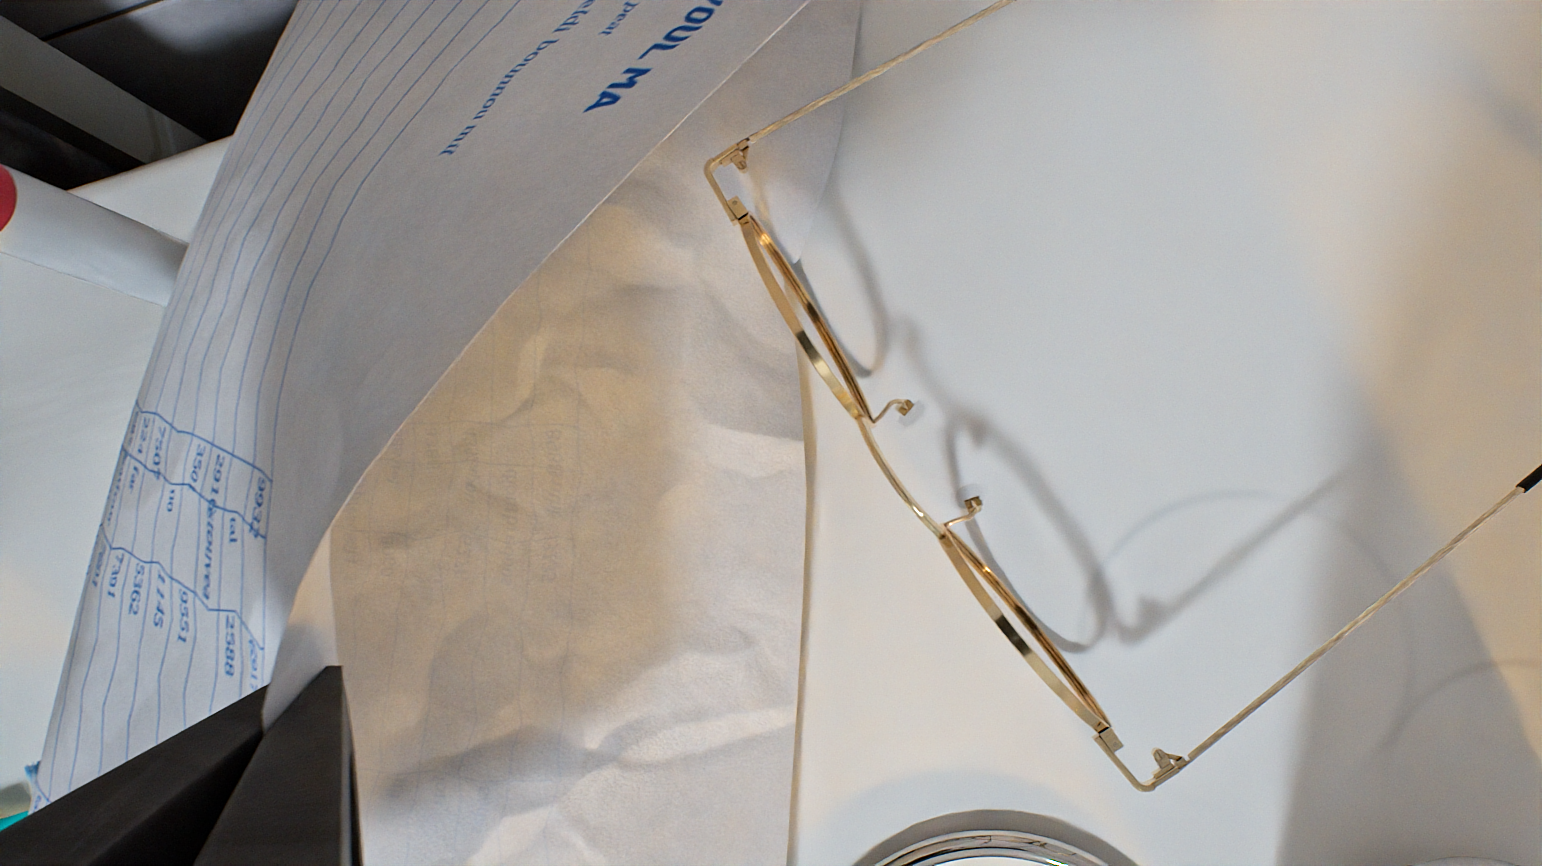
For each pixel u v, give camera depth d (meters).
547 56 0.148
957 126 0.266
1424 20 0.256
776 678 0.245
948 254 0.263
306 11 0.219
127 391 0.282
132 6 0.382
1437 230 0.252
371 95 0.177
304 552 0.145
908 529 0.259
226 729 0.109
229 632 0.170
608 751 0.237
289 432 0.151
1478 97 0.254
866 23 0.270
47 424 0.284
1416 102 0.255
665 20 0.139
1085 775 0.251
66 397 0.284
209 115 0.457
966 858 0.247
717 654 0.243
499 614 0.239
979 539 0.258
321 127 0.183
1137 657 0.252
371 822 0.233
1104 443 0.256
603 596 0.240
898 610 0.258
